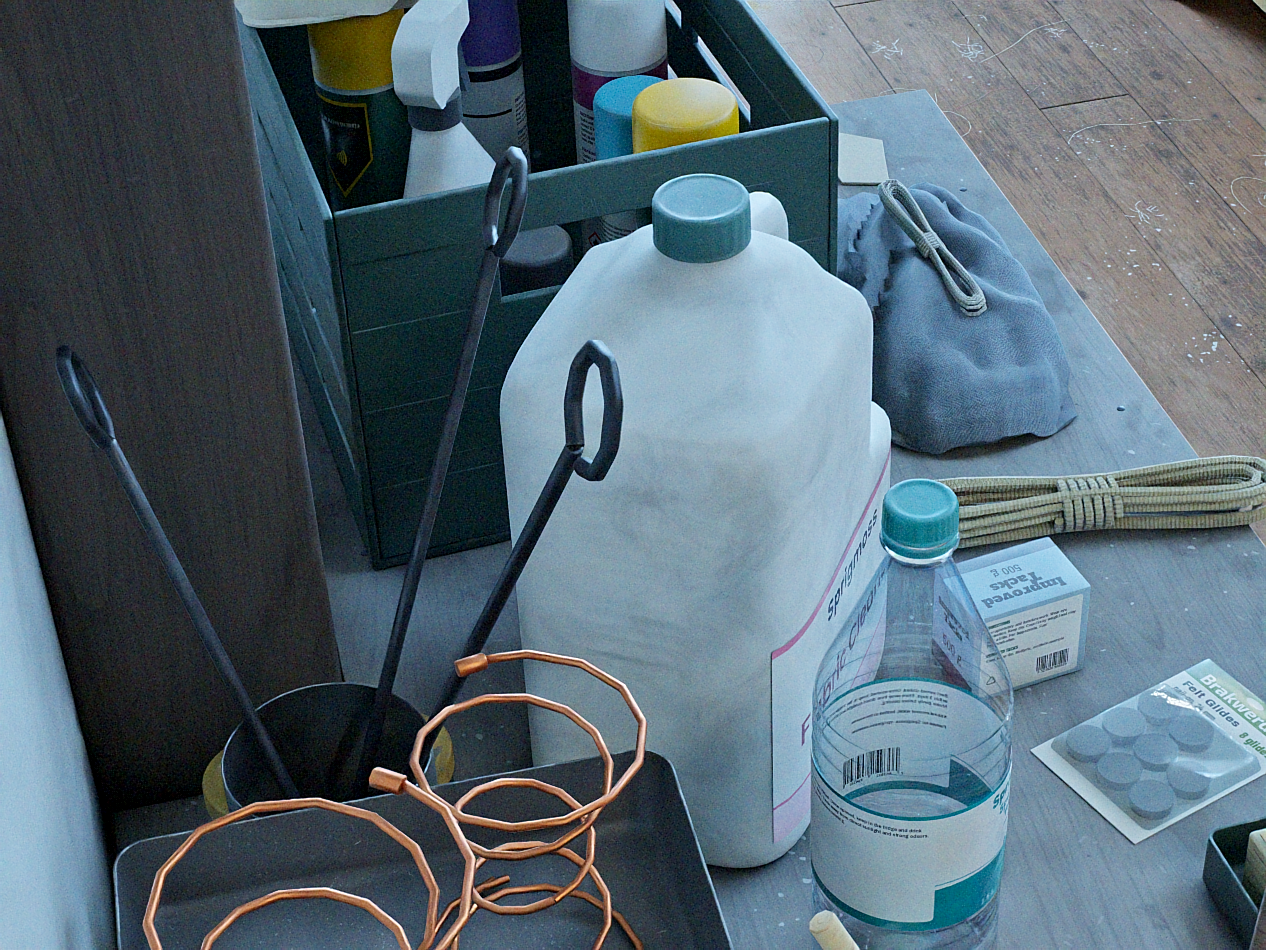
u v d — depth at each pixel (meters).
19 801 0.896
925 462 1.515
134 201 1.093
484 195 1.320
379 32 1.514
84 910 1.084
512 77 1.610
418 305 1.350
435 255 1.334
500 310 1.368
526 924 0.995
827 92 3.672
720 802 1.212
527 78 1.737
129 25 1.042
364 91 1.535
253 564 1.232
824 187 1.387
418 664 1.383
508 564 0.910
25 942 0.828
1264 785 1.279
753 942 1.207
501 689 1.363
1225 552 1.433
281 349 1.160
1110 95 3.630
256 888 1.011
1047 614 1.319
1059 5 3.870
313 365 1.533
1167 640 1.373
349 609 1.424
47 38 1.036
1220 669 1.350
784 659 1.162
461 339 1.371
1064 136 3.538
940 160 1.810
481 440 1.418
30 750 0.975
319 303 1.412
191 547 1.216
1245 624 1.381
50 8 1.029
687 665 1.160
